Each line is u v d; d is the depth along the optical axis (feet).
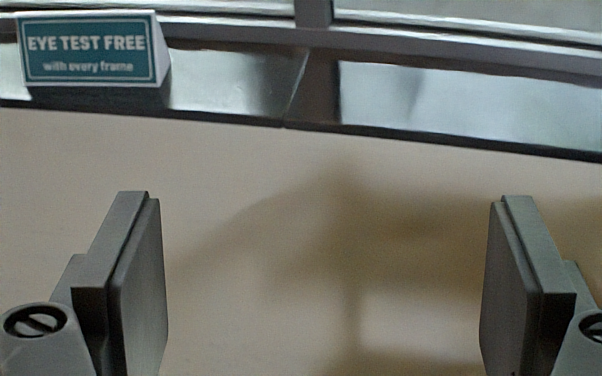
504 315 0.509
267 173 4.210
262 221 4.435
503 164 3.811
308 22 4.161
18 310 0.455
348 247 4.405
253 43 4.294
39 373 0.405
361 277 4.525
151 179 4.433
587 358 0.404
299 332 4.946
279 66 4.143
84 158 4.451
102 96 4.129
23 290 5.354
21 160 4.577
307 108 3.911
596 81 3.873
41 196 4.729
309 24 4.168
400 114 3.825
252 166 4.205
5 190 4.771
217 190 4.369
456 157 3.856
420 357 4.830
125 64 4.109
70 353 0.419
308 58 4.169
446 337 4.667
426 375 4.921
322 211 4.286
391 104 3.876
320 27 4.163
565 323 0.448
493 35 4.013
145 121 4.180
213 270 4.778
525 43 3.966
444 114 3.799
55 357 0.416
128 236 0.515
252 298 4.852
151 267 0.548
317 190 4.203
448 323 4.590
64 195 4.676
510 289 0.494
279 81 4.064
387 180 4.050
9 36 4.602
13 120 4.392
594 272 4.086
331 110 3.886
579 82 3.877
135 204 0.545
